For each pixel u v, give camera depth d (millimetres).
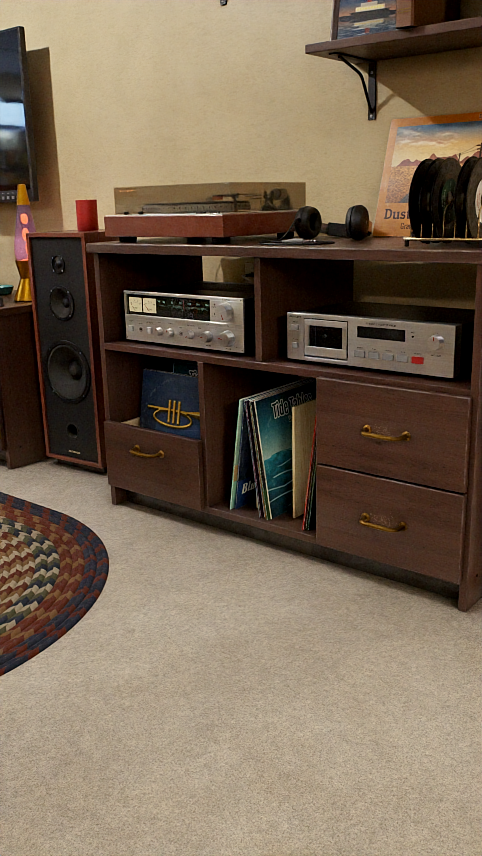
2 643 1687
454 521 1708
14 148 2949
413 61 2066
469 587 1757
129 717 1437
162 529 2260
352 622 1738
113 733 1394
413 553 1792
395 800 1220
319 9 2197
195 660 1611
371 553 1864
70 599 1867
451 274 2137
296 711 1441
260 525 2091
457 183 1586
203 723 1415
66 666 1602
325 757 1320
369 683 1518
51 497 2529
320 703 1462
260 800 1228
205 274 2678
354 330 1823
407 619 1743
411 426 1721
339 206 2302
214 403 2149
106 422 2356
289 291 2019
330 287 2163
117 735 1389
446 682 1513
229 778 1278
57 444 2809
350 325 1826
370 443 1796
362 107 2186
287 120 2343
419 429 1710
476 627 1702
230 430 2221
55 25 2850
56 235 2552
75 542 2174
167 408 2362
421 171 1671
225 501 2234
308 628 1719
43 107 2988
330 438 1862
